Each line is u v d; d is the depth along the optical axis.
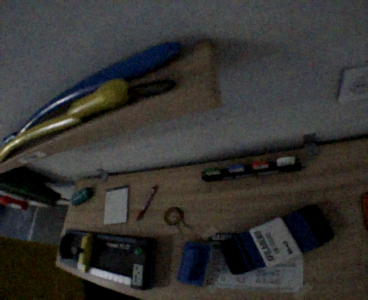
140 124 0.191
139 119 0.183
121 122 0.189
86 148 0.542
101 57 0.250
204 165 0.538
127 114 0.176
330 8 0.145
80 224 0.645
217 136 0.440
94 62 0.259
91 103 0.194
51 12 0.172
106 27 0.203
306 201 0.359
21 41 0.207
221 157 0.540
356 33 0.163
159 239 0.474
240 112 0.354
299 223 0.319
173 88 0.177
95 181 0.734
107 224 0.584
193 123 0.400
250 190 0.437
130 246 0.482
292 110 0.330
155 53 0.201
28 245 1.084
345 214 0.302
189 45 0.222
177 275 0.396
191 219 0.466
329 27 0.168
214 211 0.451
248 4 0.165
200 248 0.393
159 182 0.580
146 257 0.419
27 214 2.669
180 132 0.435
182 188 0.530
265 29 0.192
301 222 0.318
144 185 0.601
